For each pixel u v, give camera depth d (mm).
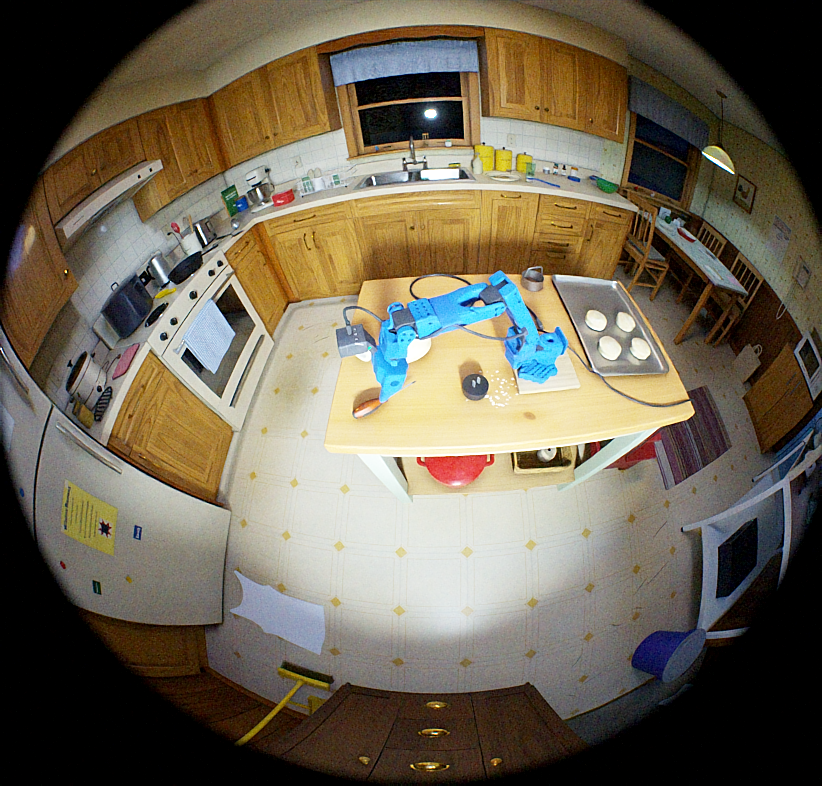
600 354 557
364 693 456
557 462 1015
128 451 603
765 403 774
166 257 1225
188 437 1009
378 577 952
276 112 1118
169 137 695
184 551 671
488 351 594
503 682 510
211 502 1069
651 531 848
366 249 1813
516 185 1365
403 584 927
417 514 1144
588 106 988
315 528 1110
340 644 708
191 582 615
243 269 1511
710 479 876
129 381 649
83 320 584
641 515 926
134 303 788
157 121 512
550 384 511
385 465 661
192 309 1053
